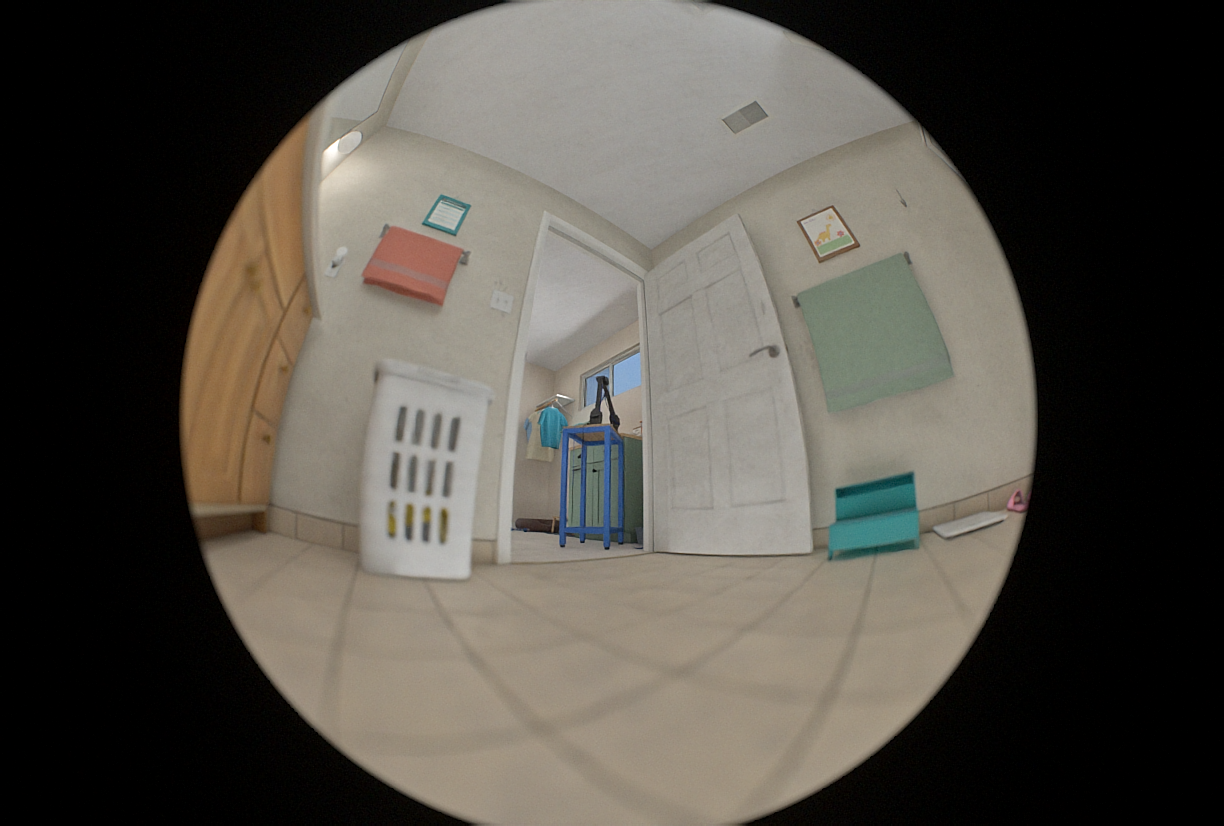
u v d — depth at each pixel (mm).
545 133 1413
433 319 1178
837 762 62
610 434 2141
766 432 1329
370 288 987
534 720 192
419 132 1160
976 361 599
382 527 640
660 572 1076
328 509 745
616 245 2197
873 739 64
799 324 1415
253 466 418
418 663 252
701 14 446
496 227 1493
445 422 822
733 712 190
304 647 154
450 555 748
